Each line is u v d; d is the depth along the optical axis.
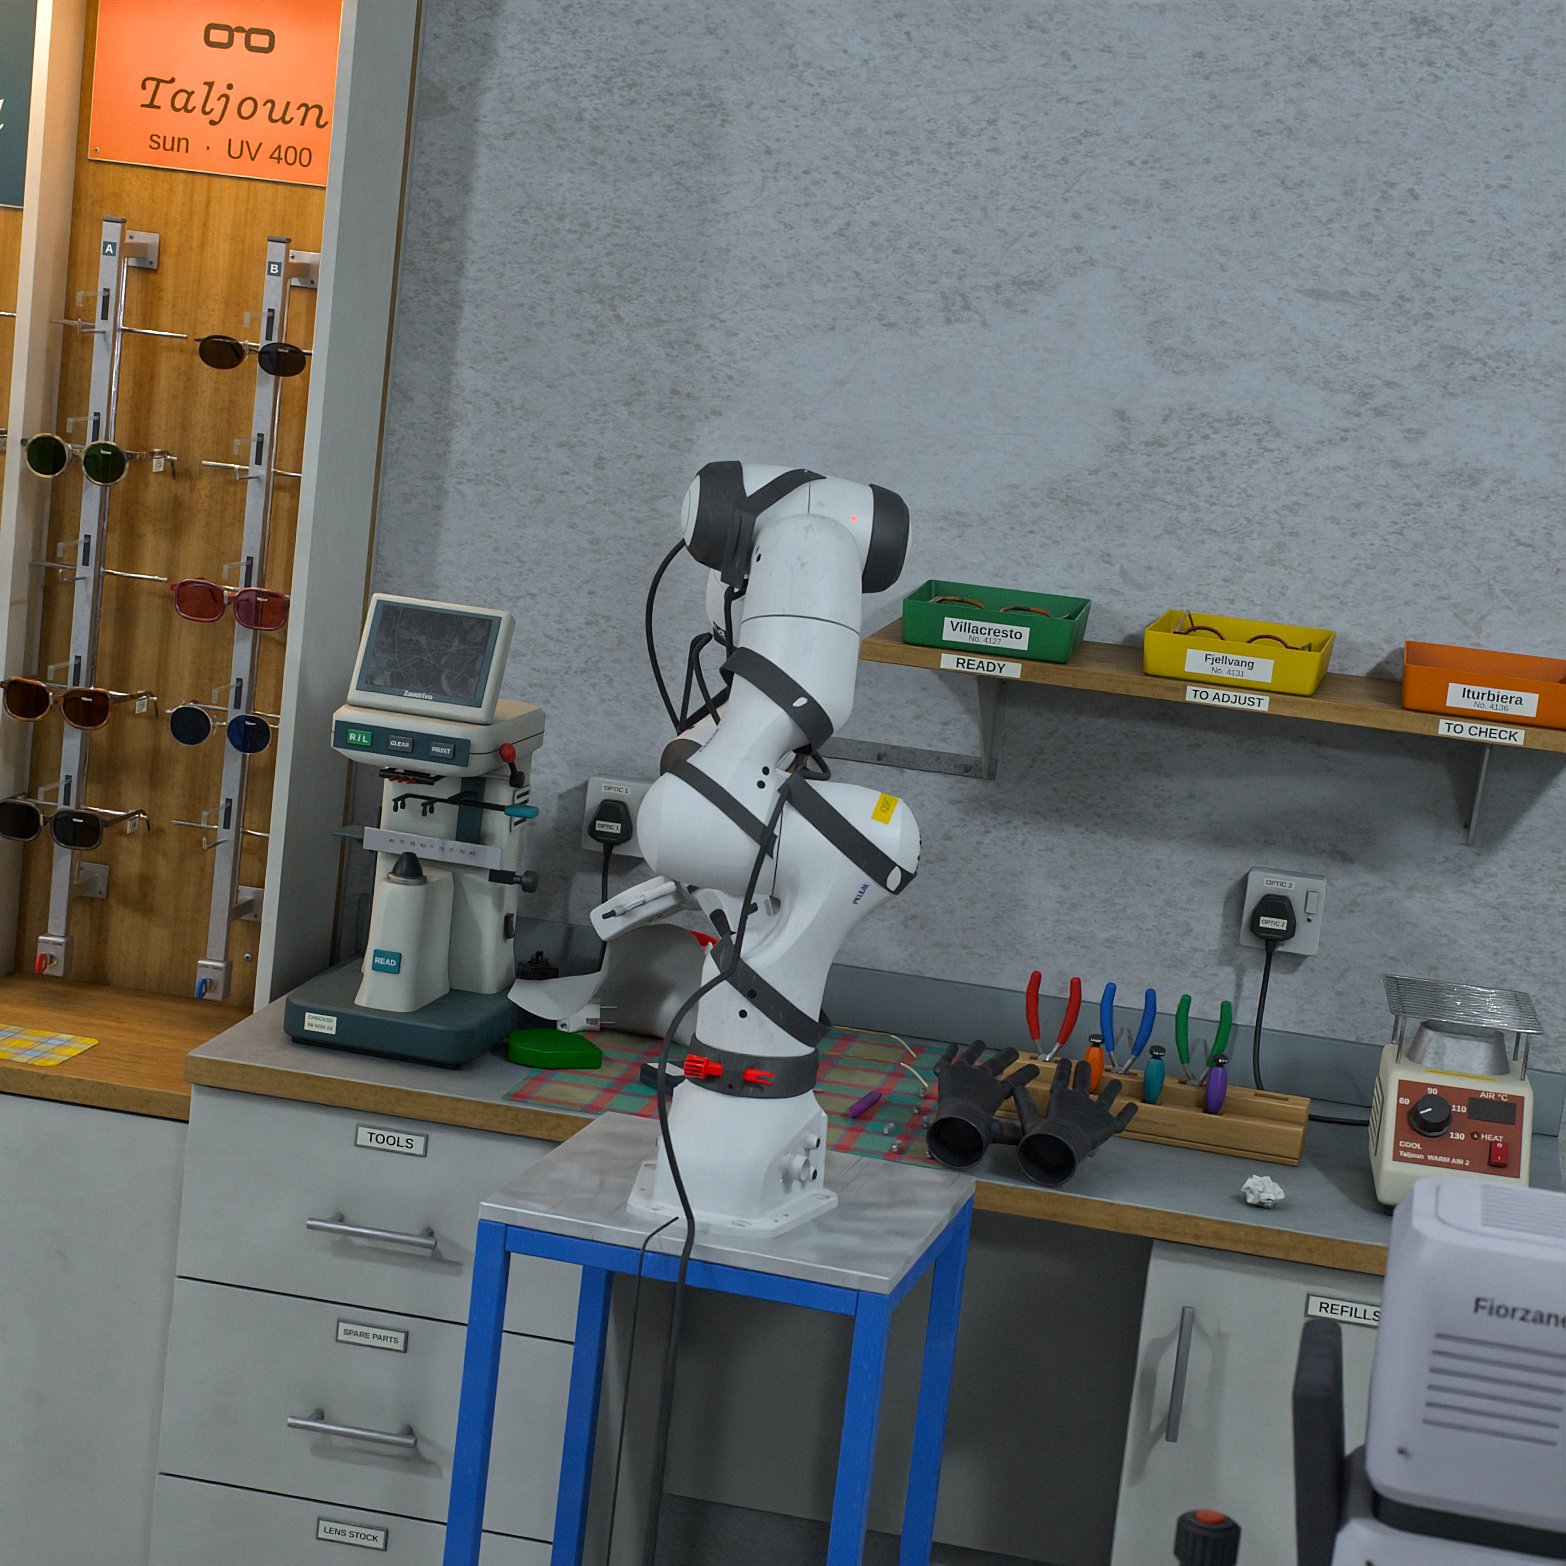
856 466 4.037
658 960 3.957
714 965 3.237
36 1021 4.059
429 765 3.683
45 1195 3.882
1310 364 3.921
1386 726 3.691
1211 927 4.030
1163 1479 3.553
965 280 3.983
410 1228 3.675
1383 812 3.974
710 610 3.535
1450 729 3.678
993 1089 3.635
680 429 4.071
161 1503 3.773
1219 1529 2.330
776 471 3.359
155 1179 3.853
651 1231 3.135
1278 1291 3.503
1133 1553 3.569
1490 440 3.894
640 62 4.021
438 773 3.695
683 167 4.028
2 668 4.127
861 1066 3.930
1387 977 3.791
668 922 4.157
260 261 4.101
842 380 4.026
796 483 3.340
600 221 4.056
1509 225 3.859
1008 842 4.063
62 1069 3.866
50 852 4.255
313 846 4.076
